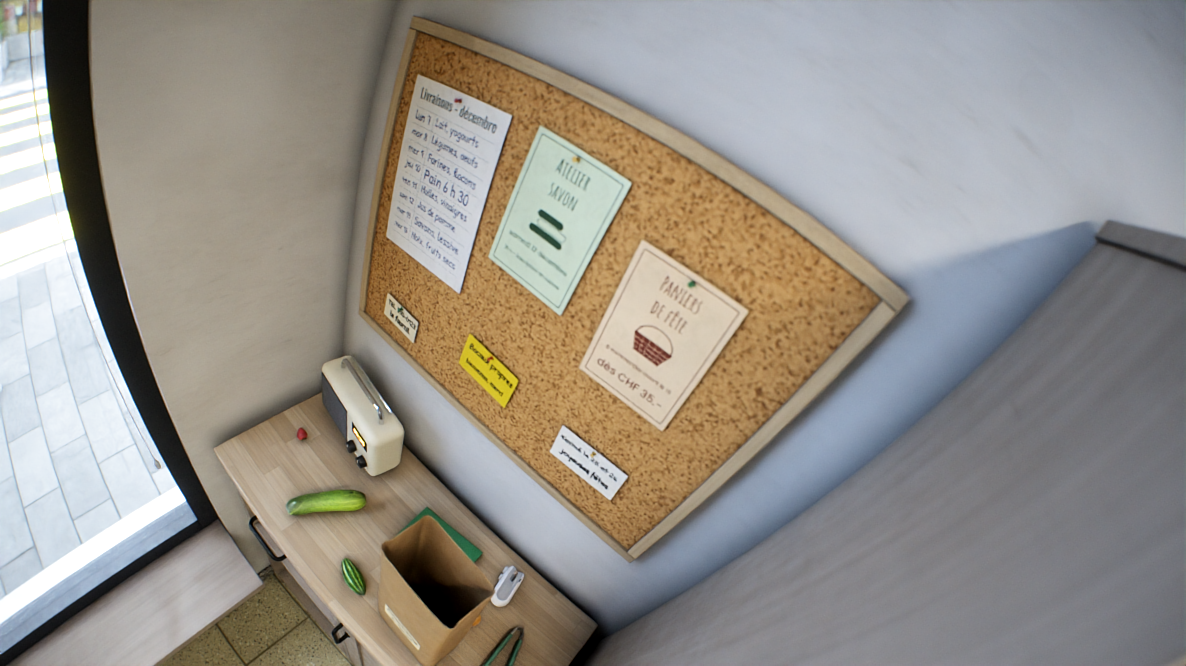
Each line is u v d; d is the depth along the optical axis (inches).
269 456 33.29
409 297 30.60
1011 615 6.22
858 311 15.93
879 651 9.17
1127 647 3.45
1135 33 5.35
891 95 11.91
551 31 17.10
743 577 21.51
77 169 12.99
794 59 13.07
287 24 16.25
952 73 10.29
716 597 22.59
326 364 35.08
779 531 21.93
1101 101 7.45
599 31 16.11
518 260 23.77
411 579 30.38
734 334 19.36
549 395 27.32
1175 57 4.70
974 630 6.88
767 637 14.79
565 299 23.28
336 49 19.78
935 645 7.62
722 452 22.48
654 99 16.63
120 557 31.43
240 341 29.27
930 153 12.14
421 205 25.85
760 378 19.61
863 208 14.48
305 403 38.19
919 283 14.49
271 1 14.53
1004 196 11.23
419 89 21.69
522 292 24.81
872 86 12.11
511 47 18.44
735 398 20.75
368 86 23.59
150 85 12.70
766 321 18.29
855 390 17.82
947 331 14.57
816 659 11.25
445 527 36.05
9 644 19.06
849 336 16.45
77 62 9.54
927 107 11.41
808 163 14.82
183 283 21.99
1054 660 4.63
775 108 14.41
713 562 26.98
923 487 12.60
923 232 13.59
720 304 18.94
